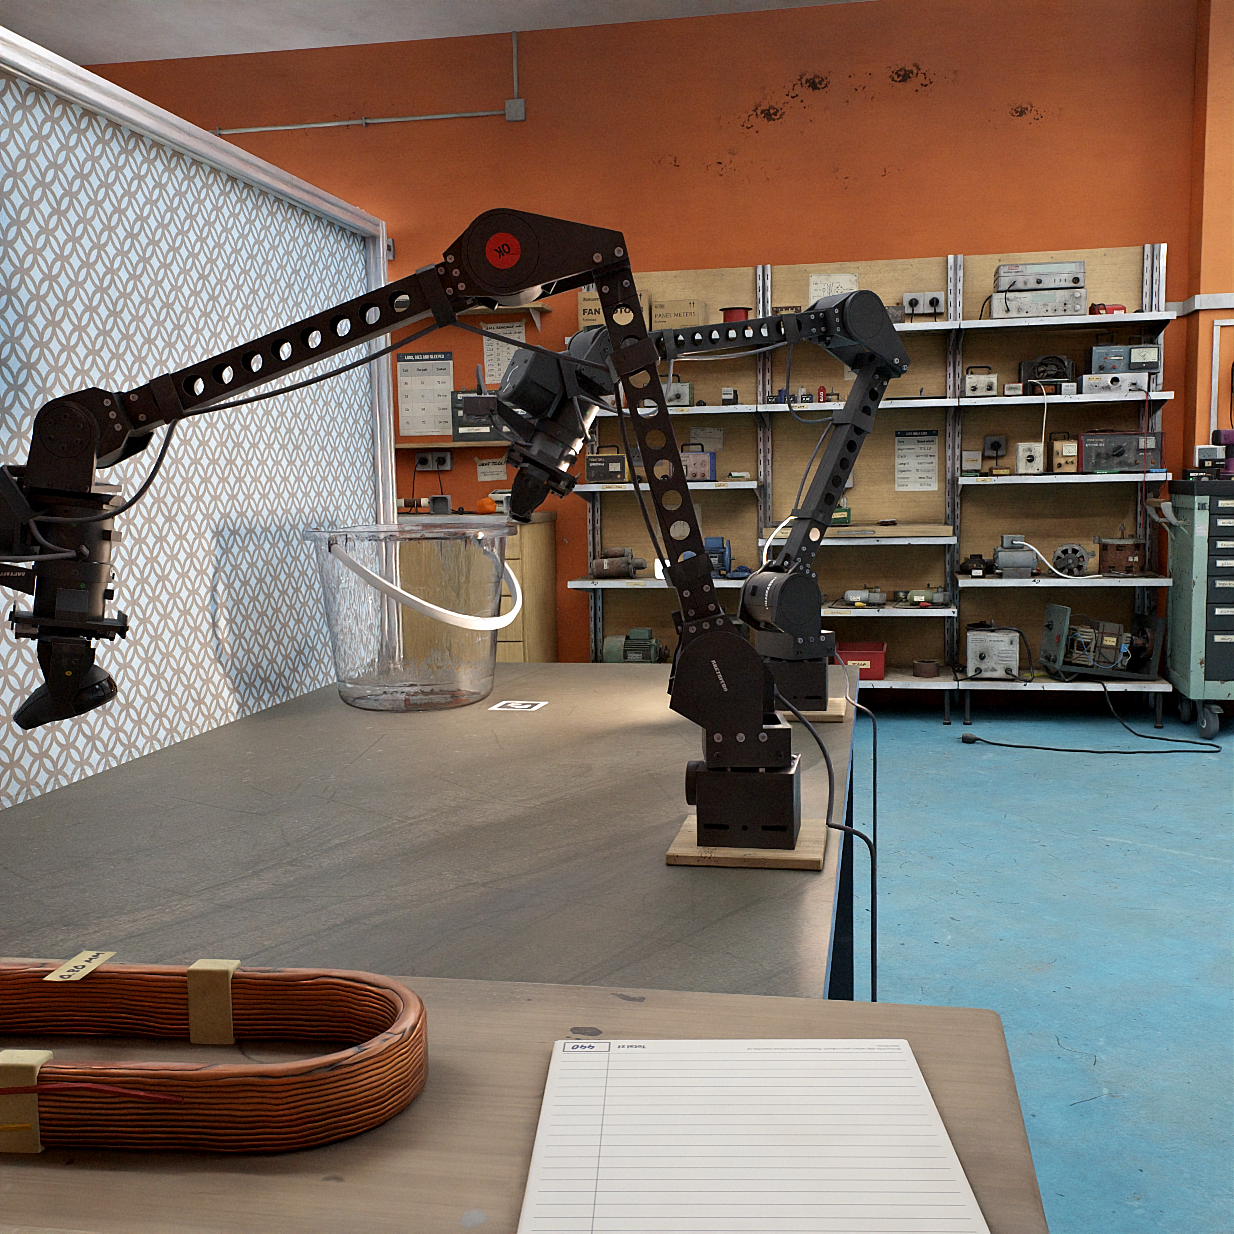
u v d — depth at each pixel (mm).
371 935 982
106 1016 418
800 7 5763
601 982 882
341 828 1287
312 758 1616
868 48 5728
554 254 1099
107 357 1579
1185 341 5617
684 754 1596
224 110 6294
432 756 1613
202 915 1037
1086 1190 1942
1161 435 5345
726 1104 358
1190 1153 2043
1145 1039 2446
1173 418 5658
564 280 1178
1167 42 5511
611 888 1082
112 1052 409
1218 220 5343
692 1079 373
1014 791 4328
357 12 5727
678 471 1144
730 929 980
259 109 6262
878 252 5809
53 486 1130
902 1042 395
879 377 1862
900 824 3947
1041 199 5663
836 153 5798
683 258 5968
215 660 1832
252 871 1151
